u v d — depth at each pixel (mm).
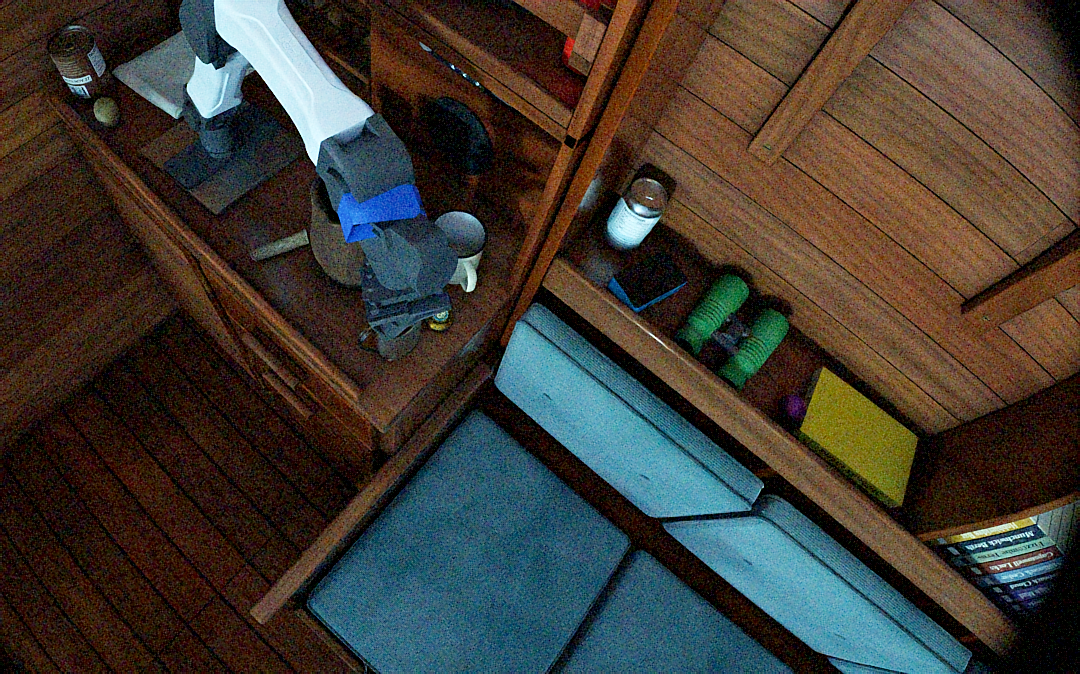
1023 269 559
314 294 813
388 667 962
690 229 871
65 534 1300
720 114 711
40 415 1395
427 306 643
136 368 1547
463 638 1012
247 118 922
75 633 1194
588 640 1048
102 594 1259
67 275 1206
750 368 772
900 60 530
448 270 552
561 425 1078
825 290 777
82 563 1277
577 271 790
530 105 588
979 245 588
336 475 1518
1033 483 548
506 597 1061
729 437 853
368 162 495
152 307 1540
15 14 766
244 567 1361
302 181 907
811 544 766
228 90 695
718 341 790
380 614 1005
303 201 888
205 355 1608
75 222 1138
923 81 527
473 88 783
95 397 1483
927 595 725
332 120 492
